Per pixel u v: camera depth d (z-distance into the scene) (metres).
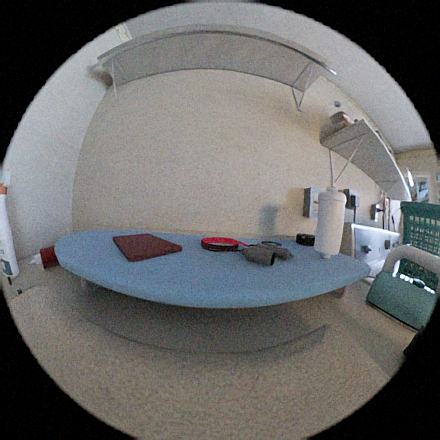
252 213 0.442
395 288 0.068
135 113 0.344
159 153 0.389
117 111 0.326
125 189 0.395
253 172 0.423
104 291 0.164
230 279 0.141
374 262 0.308
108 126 0.336
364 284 0.199
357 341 0.063
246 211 0.440
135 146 0.374
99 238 0.223
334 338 0.071
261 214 0.445
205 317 0.169
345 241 0.332
